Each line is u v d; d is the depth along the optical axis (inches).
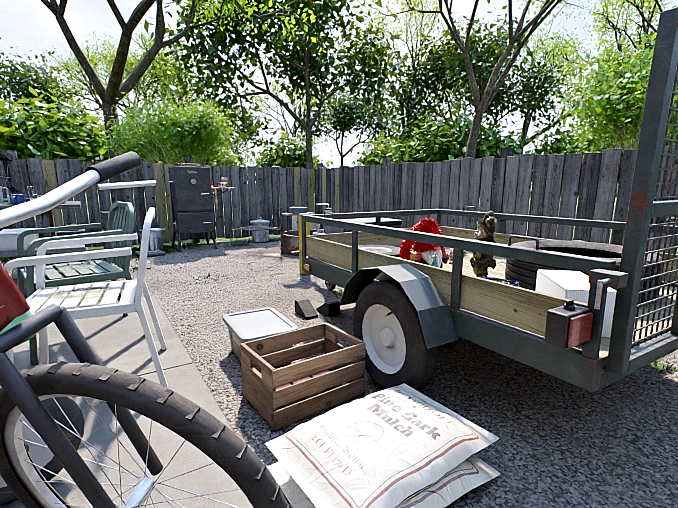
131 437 31.73
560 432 61.23
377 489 40.05
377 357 73.27
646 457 56.30
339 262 91.28
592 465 54.33
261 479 26.28
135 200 223.70
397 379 67.15
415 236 67.90
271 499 26.61
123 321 107.28
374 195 224.44
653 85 39.95
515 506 47.33
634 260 42.57
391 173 210.02
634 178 41.88
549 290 58.97
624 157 119.96
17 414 30.19
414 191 196.56
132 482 50.38
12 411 29.95
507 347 54.60
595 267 44.15
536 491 49.77
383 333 70.47
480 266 77.75
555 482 51.26
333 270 92.72
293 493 46.64
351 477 41.32
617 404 69.12
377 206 223.15
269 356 72.20
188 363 82.58
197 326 104.61
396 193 208.23
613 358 45.24
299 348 75.94
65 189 25.56
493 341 56.45
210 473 51.69
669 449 58.21
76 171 207.46
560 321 42.99
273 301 126.57
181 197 212.85
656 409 67.97
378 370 71.82
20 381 24.78
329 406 66.49
